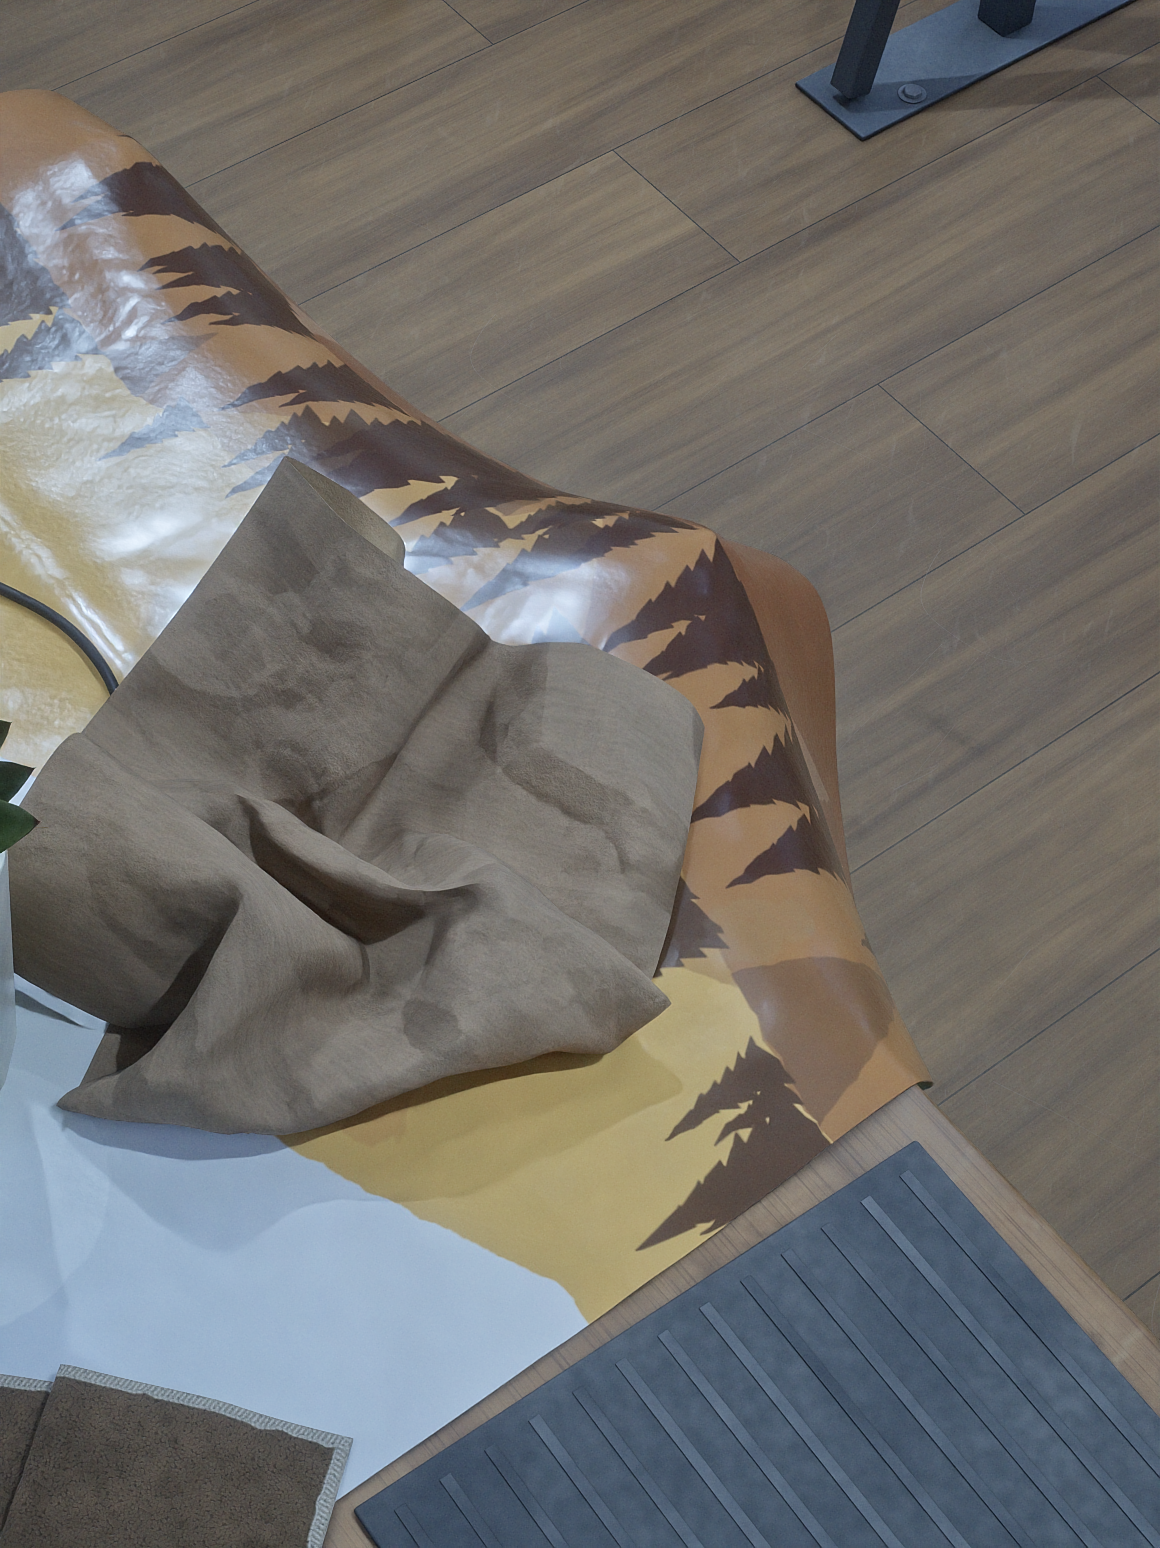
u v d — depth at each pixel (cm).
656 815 90.7
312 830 87.7
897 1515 78.3
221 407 104.2
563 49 260.6
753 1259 83.1
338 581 89.7
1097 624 219.0
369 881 86.0
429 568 99.3
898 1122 86.5
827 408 232.8
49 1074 86.4
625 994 85.6
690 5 265.2
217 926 83.5
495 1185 84.4
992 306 240.9
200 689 92.6
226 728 92.7
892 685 214.6
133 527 100.4
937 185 250.4
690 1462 79.1
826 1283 82.7
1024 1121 191.3
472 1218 83.8
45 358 105.6
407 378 233.5
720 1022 88.2
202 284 108.9
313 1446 79.0
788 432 230.9
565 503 102.4
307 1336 81.3
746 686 97.6
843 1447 79.5
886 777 209.2
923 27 263.2
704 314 239.3
